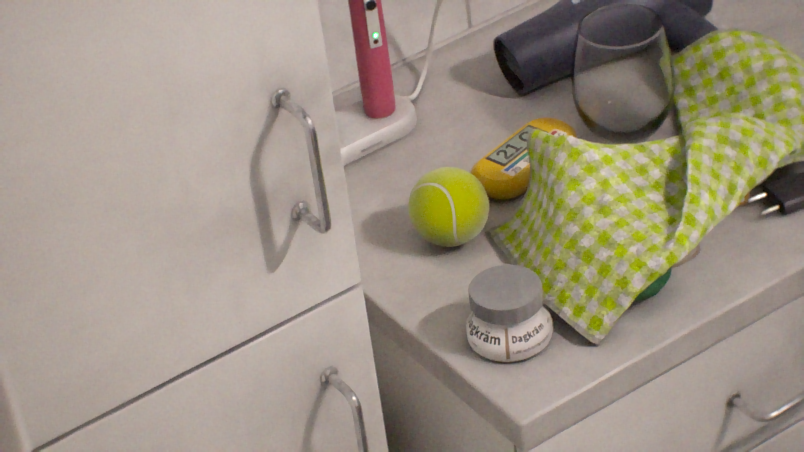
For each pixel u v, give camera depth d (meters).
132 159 1.369
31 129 1.314
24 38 1.280
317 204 1.433
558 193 1.667
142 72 1.342
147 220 1.400
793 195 1.720
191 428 1.512
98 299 1.407
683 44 1.870
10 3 1.263
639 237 1.619
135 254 1.407
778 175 1.766
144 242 1.407
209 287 1.459
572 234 1.639
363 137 1.847
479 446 1.651
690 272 1.677
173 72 1.356
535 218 1.703
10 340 1.381
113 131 1.350
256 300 1.490
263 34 1.384
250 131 1.415
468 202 1.698
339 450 1.613
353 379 1.585
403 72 1.956
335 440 1.605
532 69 1.872
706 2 1.910
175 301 1.447
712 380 1.675
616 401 1.617
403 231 1.762
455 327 1.655
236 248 1.457
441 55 1.972
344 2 1.897
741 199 1.676
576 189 1.657
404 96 1.924
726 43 1.832
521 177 1.771
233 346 1.498
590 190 1.653
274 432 1.563
